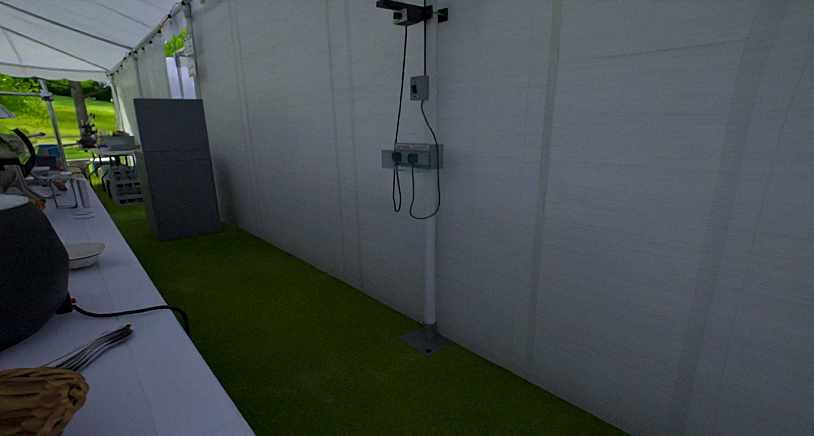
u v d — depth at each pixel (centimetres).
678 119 99.6
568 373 138.5
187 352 60.0
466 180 155.8
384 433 130.0
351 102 204.5
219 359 172.1
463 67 146.9
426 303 178.5
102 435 44.4
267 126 288.2
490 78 139.1
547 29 121.1
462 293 169.9
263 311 215.8
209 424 45.4
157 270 278.4
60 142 274.4
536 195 134.5
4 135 122.2
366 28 184.0
